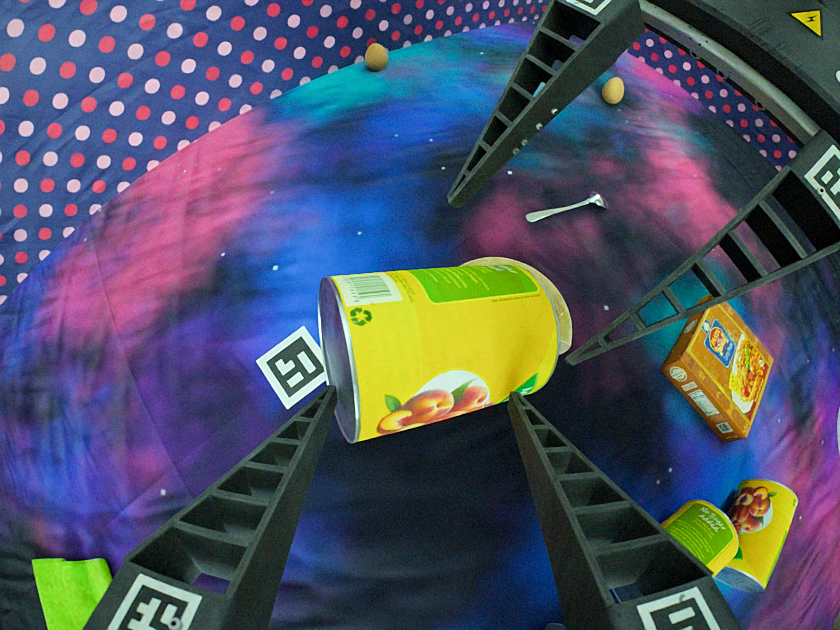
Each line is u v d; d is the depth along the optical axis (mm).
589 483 97
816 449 289
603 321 353
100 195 376
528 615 230
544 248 387
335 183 411
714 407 288
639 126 530
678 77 647
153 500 247
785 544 238
